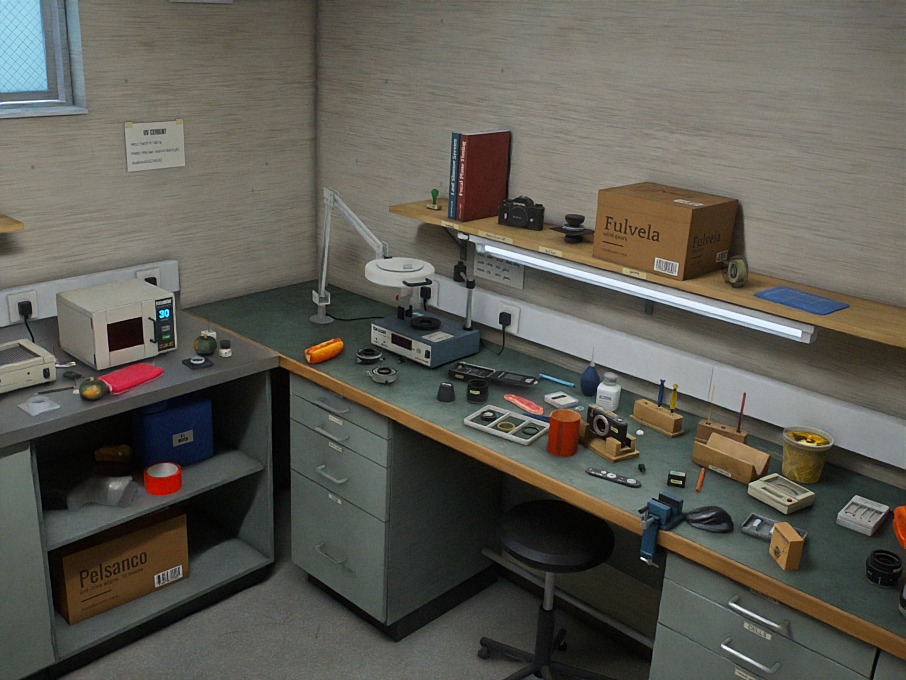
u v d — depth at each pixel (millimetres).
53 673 2744
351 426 2776
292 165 3483
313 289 3583
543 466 2299
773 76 2274
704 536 2026
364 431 2737
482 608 3161
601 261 2455
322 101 3458
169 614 3002
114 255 3059
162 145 3073
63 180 2868
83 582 2801
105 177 2964
